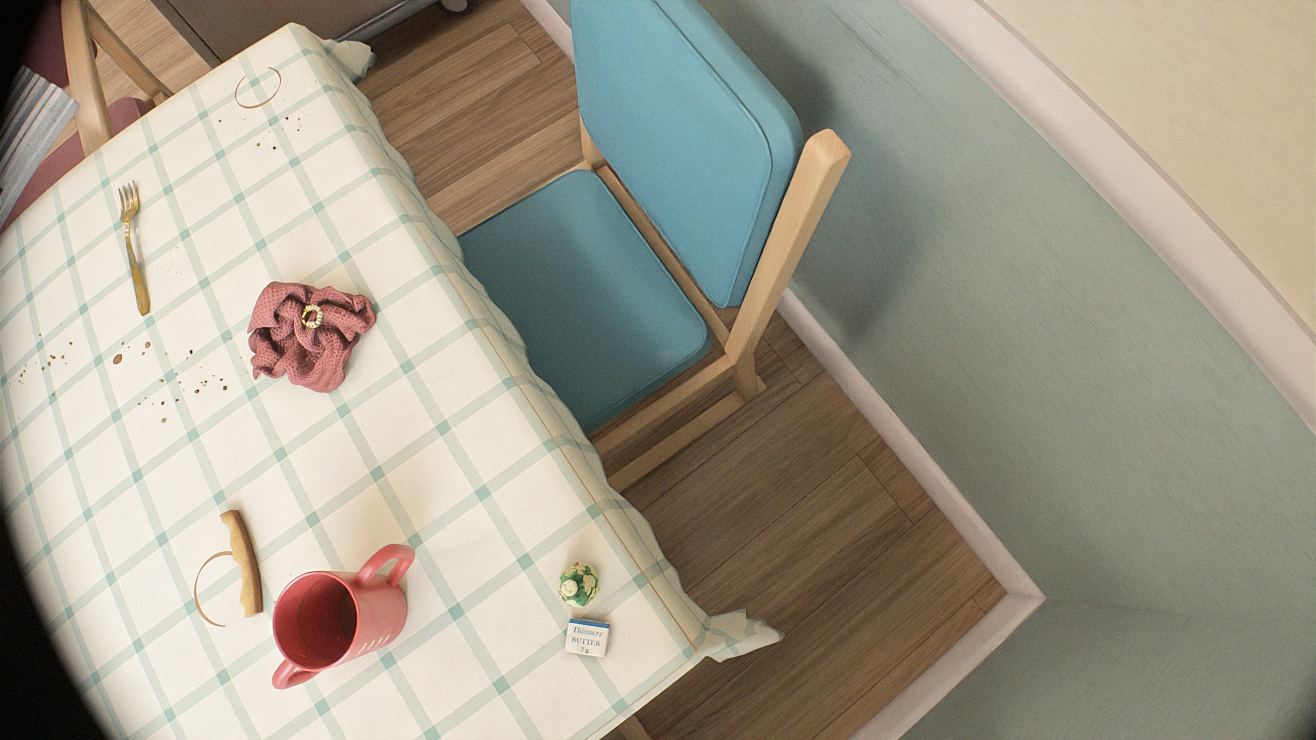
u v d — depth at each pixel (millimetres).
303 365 613
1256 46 357
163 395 611
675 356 934
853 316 1145
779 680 1196
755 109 554
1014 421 885
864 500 1313
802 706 1181
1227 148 414
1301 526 528
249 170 701
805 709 1179
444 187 1539
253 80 745
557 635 550
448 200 1527
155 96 1145
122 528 564
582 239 985
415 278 660
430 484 591
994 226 684
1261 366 476
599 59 733
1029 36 504
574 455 618
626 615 557
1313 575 540
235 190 692
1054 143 537
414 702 527
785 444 1348
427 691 531
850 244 992
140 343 629
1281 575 582
